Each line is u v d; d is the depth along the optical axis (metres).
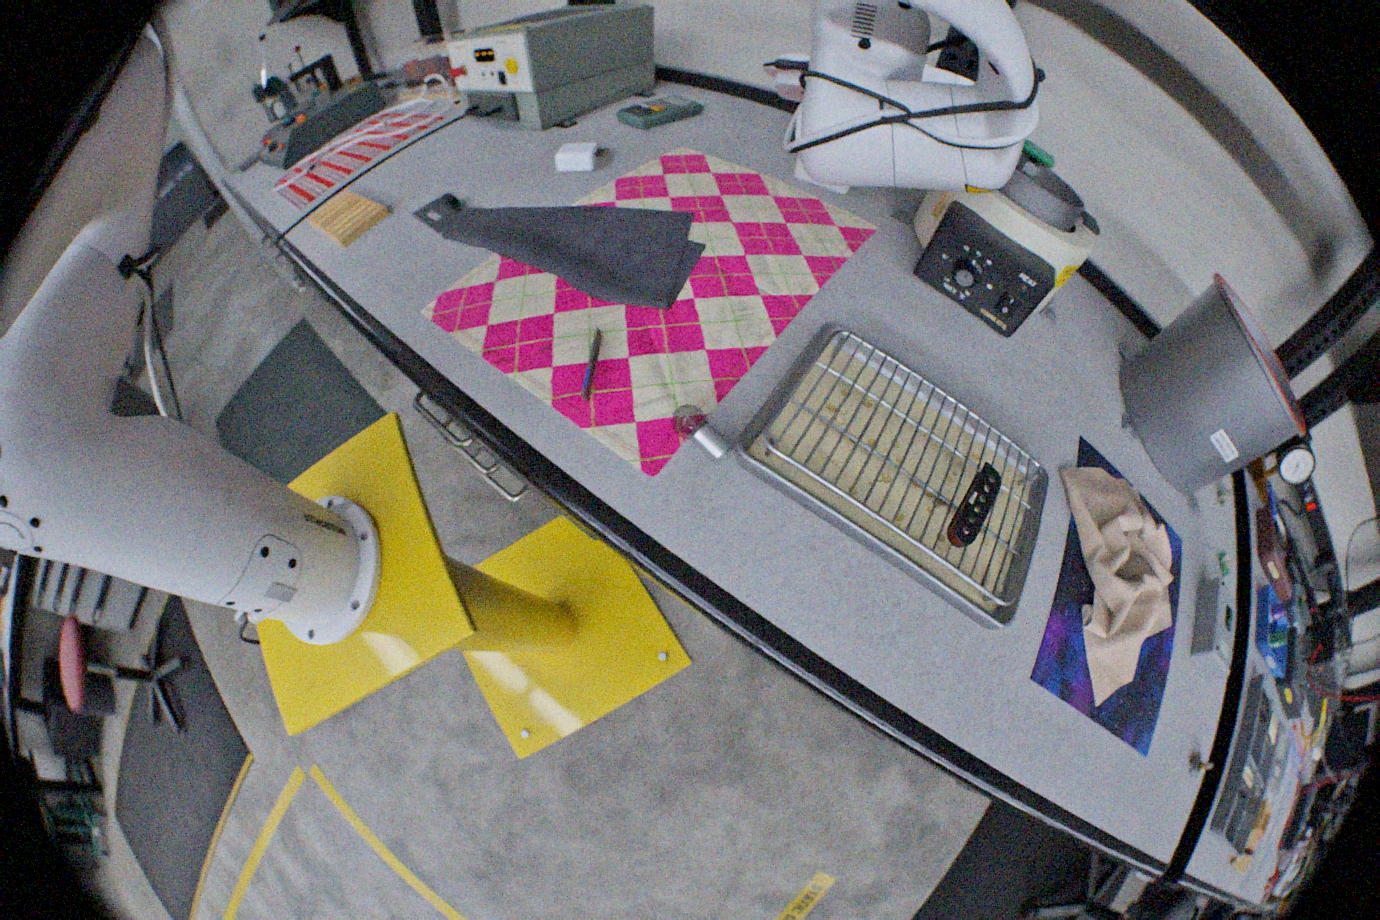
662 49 0.633
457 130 0.503
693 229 0.378
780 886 0.751
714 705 0.923
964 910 0.681
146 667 0.645
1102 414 0.335
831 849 0.790
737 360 0.317
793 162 0.455
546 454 0.282
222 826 0.558
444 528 1.041
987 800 0.821
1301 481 0.146
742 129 0.492
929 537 0.269
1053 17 0.195
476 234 0.351
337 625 0.244
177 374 1.227
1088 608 0.246
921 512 0.276
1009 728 0.224
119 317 0.063
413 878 0.675
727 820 0.819
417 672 0.898
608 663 0.936
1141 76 0.167
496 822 0.777
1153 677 0.229
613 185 0.409
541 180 0.416
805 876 0.761
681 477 0.281
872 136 0.174
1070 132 0.349
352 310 0.334
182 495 0.109
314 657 0.241
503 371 0.305
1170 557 0.250
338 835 0.682
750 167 0.441
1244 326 0.152
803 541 0.269
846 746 0.892
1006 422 0.316
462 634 0.261
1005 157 0.145
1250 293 0.246
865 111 0.165
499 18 0.649
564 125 0.480
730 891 0.744
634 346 0.318
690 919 0.709
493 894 0.694
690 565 0.260
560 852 0.763
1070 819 0.191
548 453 0.282
